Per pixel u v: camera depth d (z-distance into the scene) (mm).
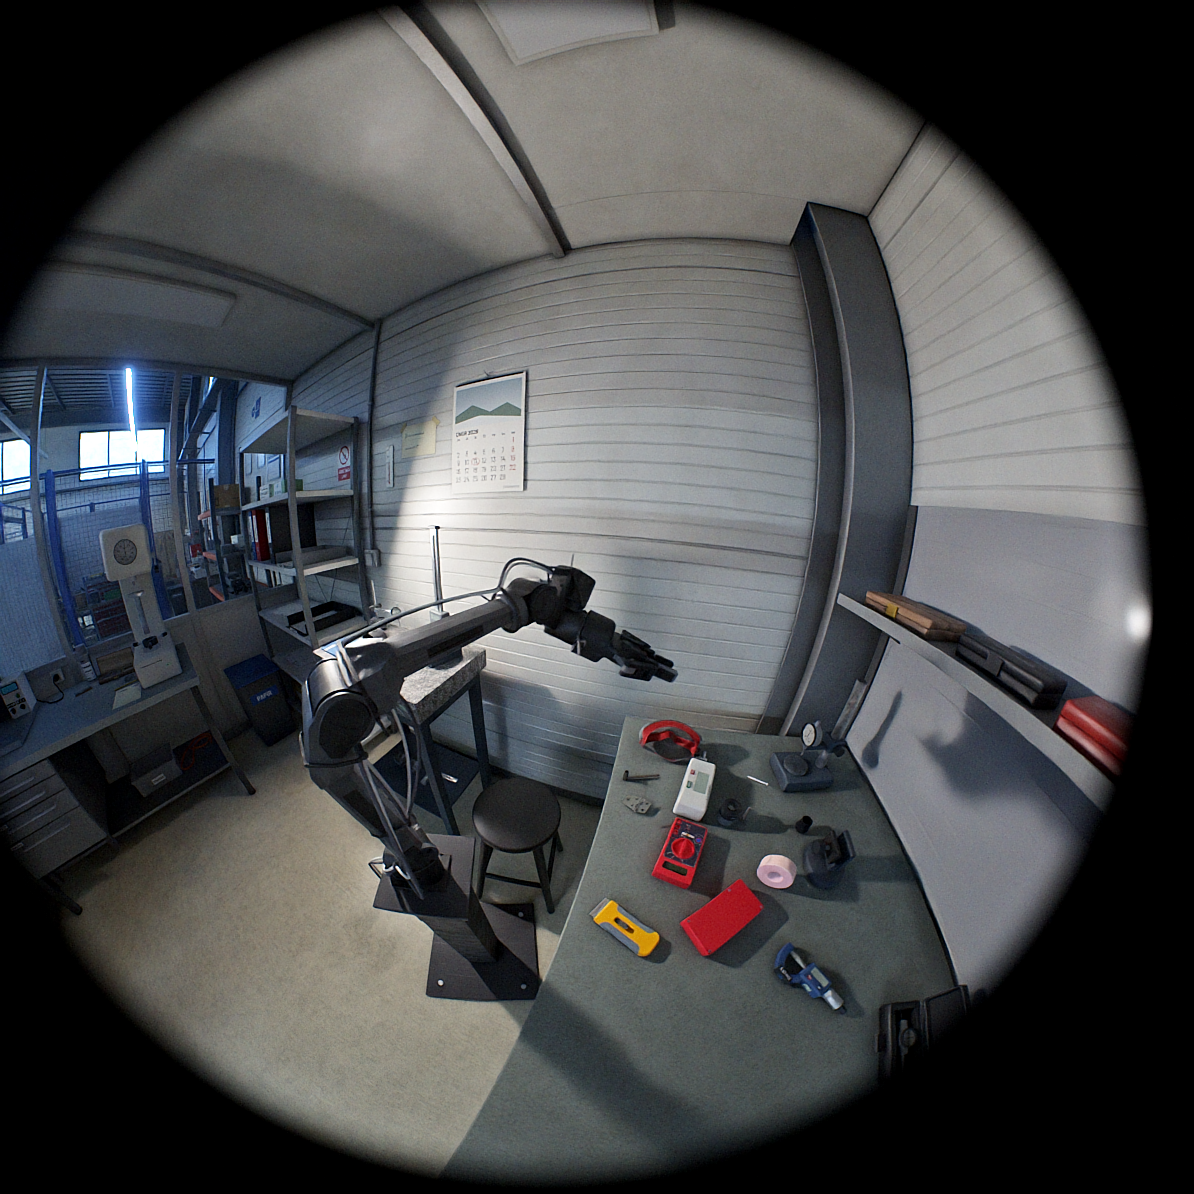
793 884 266
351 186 281
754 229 415
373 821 252
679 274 613
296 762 1263
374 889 727
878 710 447
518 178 362
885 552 470
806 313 502
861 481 463
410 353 1031
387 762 1229
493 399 955
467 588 1207
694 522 838
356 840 927
